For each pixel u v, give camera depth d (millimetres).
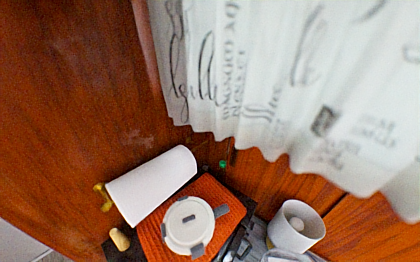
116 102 261
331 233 404
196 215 288
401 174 117
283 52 139
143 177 280
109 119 260
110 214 333
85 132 233
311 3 91
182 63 232
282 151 197
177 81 248
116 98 258
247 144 212
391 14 69
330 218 389
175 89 253
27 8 135
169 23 197
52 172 209
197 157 625
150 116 339
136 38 249
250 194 610
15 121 158
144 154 363
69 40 176
